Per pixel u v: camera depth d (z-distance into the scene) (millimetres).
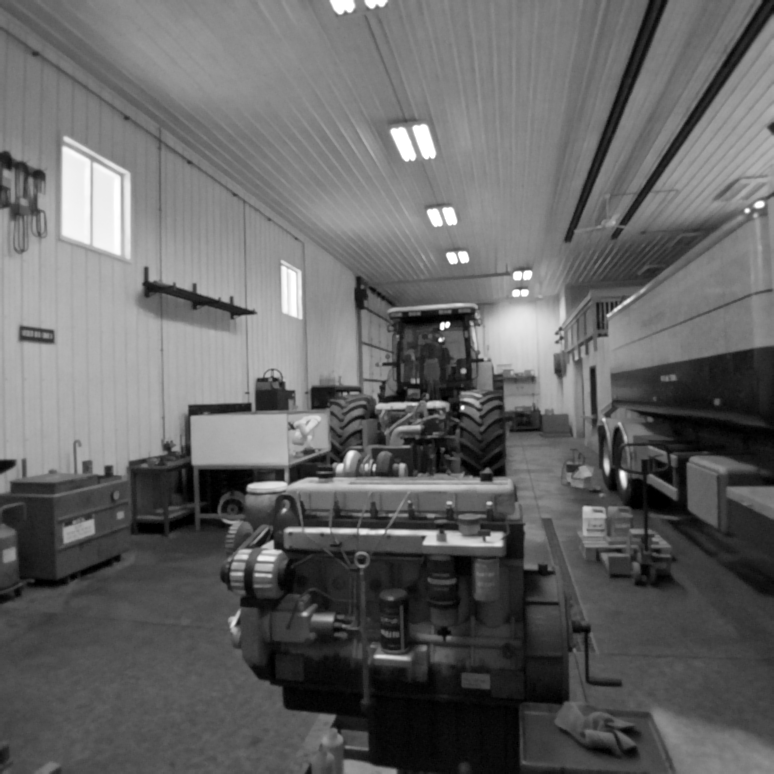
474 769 1678
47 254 5803
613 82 7023
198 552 6072
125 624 4096
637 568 4586
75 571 5093
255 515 6269
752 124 8160
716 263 4108
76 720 2813
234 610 4354
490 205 11715
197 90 6946
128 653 3608
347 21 5741
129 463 6912
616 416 12501
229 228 9824
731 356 3901
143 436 7305
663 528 6427
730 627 3680
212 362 9128
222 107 7398
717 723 2611
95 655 3578
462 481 1892
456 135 8482
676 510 7334
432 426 7418
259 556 1712
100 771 2403
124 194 7142
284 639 1742
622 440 7660
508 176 10172
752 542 3664
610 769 1215
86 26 5589
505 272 18476
